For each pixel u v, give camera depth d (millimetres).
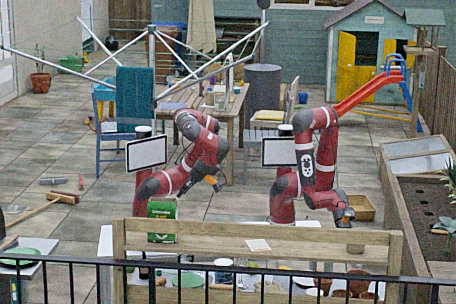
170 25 12338
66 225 6470
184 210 6849
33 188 7346
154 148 3895
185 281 3378
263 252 3177
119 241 3205
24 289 5343
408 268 5015
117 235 3199
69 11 13254
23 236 6233
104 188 7378
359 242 3116
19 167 7959
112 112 10067
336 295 3376
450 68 8272
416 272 4673
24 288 5357
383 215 6810
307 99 11242
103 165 8066
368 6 10584
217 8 12124
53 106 10574
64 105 10641
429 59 9707
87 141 8932
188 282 3369
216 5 12112
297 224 4249
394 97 10900
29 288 5358
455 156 7065
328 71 10886
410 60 10639
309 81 12297
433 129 9189
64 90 11569
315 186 3878
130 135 7592
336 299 3211
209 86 8465
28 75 11427
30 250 3834
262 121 8161
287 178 3882
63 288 5367
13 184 7447
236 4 12075
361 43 11659
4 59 10563
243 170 7898
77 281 5474
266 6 9079
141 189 3840
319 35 12075
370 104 10964
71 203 6924
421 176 6432
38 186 7403
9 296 4149
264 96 9225
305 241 3293
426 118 9735
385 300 3157
